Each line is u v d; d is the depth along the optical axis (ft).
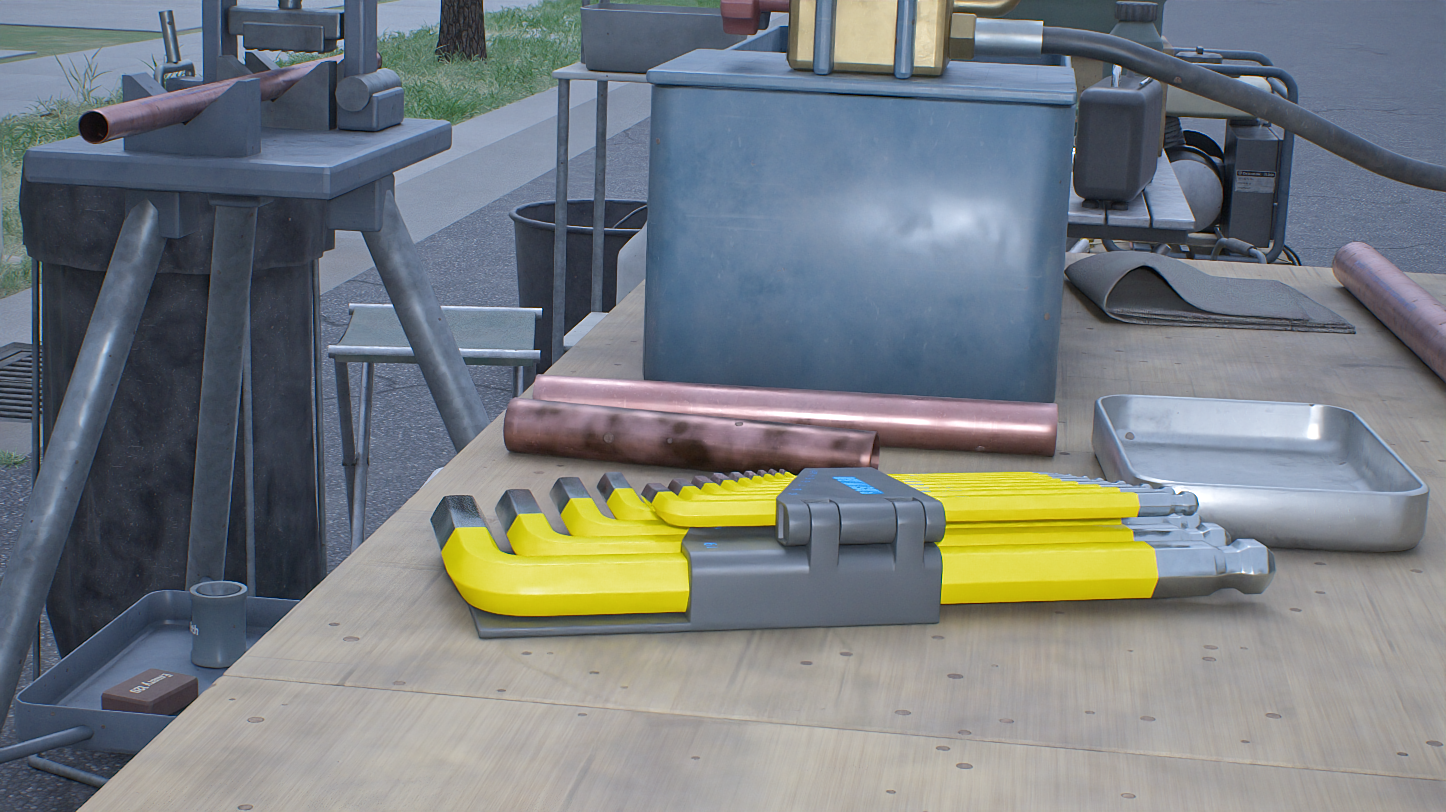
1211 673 2.288
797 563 2.360
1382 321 4.176
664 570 2.348
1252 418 3.182
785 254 3.363
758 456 2.945
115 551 8.870
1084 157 9.595
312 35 6.015
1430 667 2.333
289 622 2.331
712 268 3.383
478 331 11.378
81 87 33.595
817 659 2.283
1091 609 2.479
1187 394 3.581
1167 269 4.321
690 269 3.388
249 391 8.761
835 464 2.922
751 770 1.990
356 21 5.984
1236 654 2.349
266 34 6.031
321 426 9.680
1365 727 2.155
